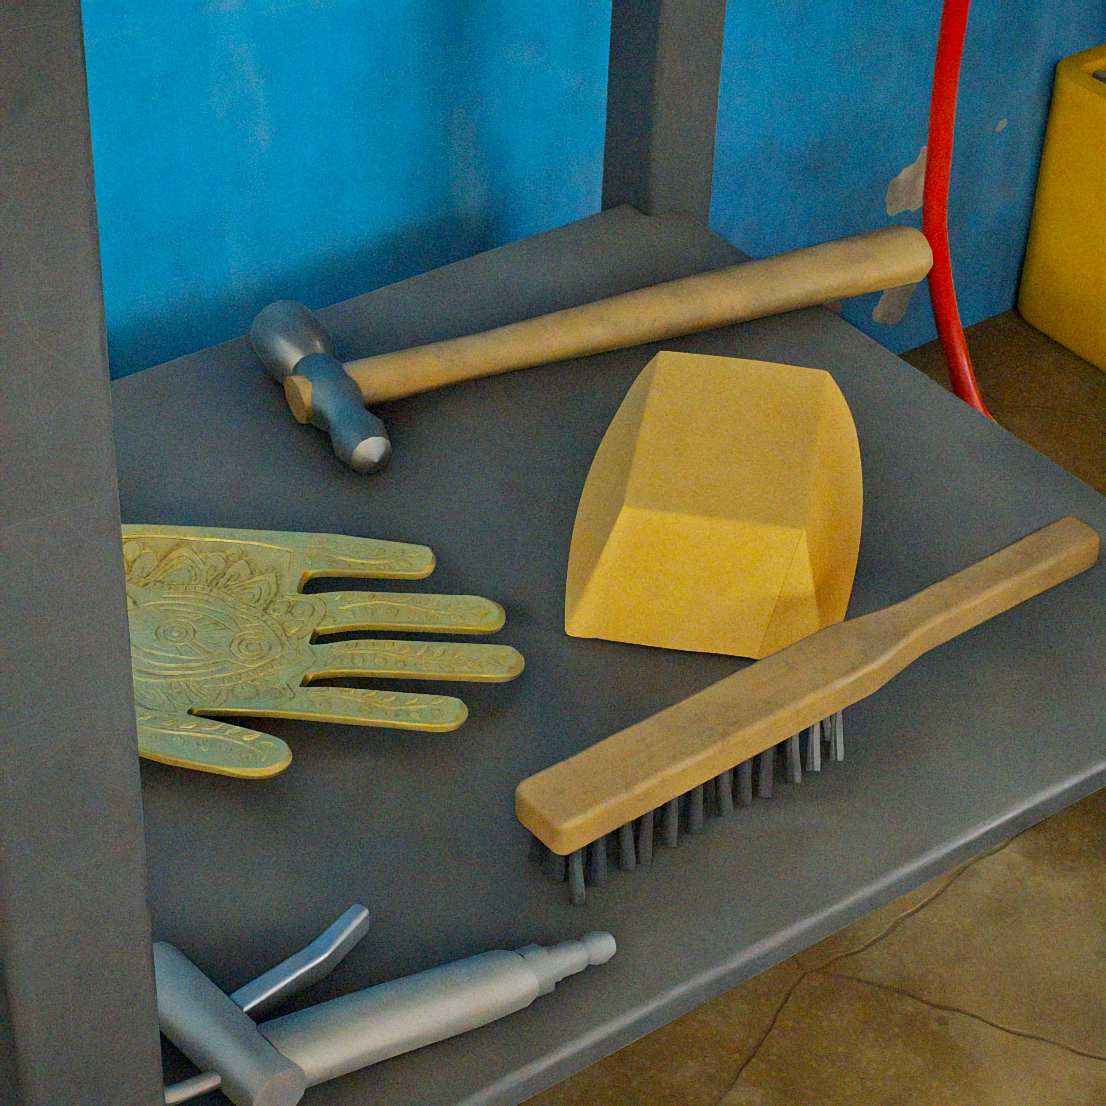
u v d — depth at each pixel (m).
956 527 1.091
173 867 0.918
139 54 1.176
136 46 1.173
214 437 1.122
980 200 1.598
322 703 0.969
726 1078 1.162
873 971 1.216
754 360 1.102
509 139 1.338
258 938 0.892
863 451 1.131
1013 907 1.252
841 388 1.169
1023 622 1.043
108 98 1.178
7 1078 0.684
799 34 1.427
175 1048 0.853
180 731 0.955
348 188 1.290
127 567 1.038
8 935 0.645
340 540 1.046
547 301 1.217
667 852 0.933
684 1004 0.886
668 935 0.901
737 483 1.032
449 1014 0.849
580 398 1.155
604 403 1.153
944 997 1.205
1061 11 1.552
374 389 1.127
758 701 0.938
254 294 1.288
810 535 1.017
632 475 1.033
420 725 0.960
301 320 1.145
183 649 1.000
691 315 1.182
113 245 1.221
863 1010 1.196
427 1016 0.846
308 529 1.073
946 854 0.942
